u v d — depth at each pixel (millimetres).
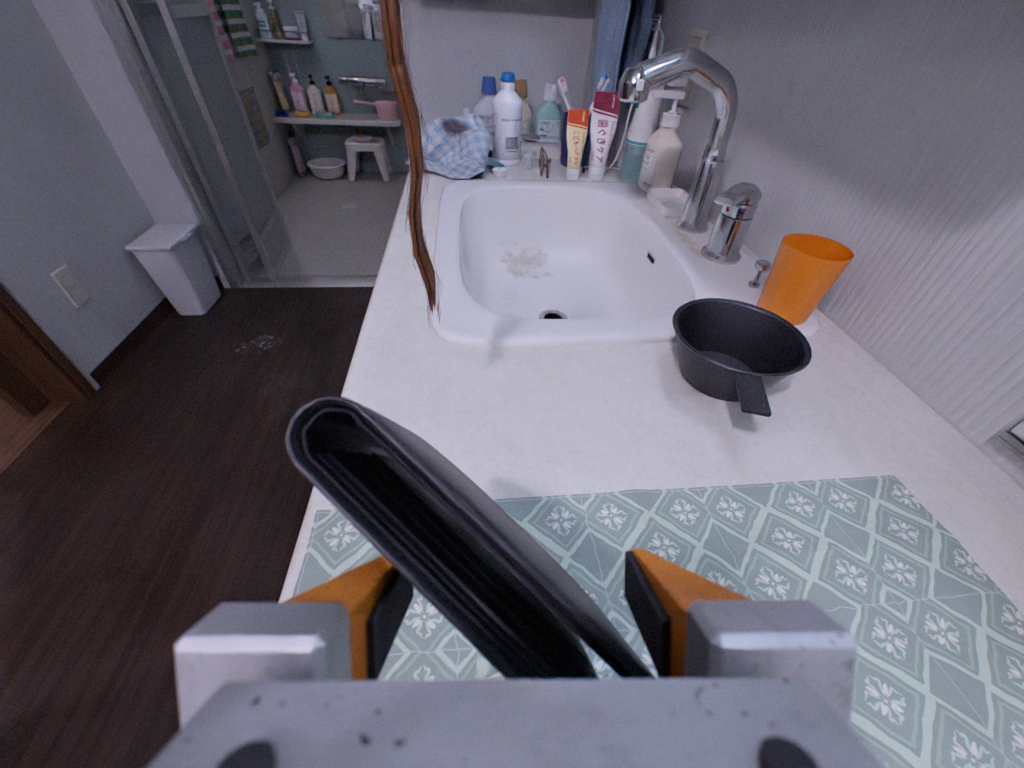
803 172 558
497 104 865
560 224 866
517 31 1428
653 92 725
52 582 969
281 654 66
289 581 261
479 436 355
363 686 59
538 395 395
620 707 55
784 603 76
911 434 383
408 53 1436
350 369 412
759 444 364
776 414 393
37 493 1131
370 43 2748
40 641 883
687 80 822
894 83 436
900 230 435
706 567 276
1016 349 346
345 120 2831
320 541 279
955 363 390
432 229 664
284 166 2931
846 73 490
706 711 55
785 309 480
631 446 355
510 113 870
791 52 571
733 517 309
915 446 372
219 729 52
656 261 681
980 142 365
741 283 564
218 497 1151
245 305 1843
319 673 67
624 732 52
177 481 1181
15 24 1207
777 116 601
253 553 1042
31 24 1252
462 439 351
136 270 1608
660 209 739
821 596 267
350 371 409
